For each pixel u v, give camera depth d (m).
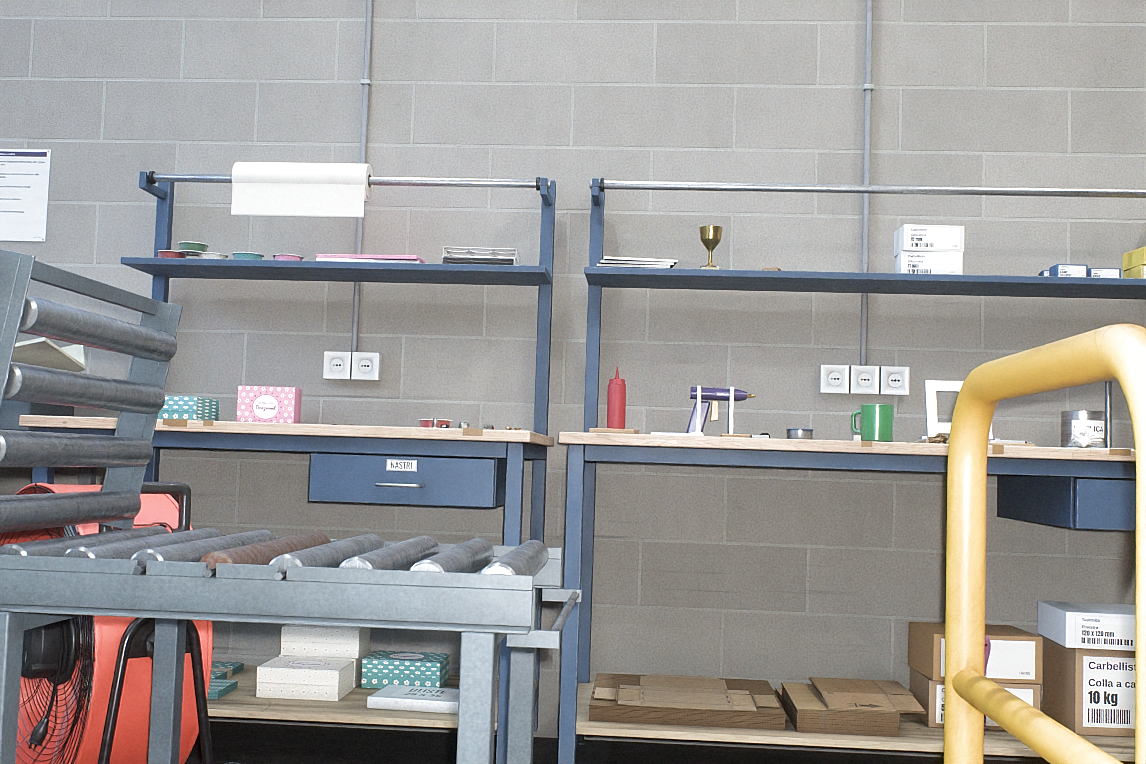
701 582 3.518
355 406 3.625
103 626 2.154
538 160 3.634
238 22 3.730
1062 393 3.480
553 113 3.640
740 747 3.476
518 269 3.323
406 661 3.265
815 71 3.592
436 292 3.630
